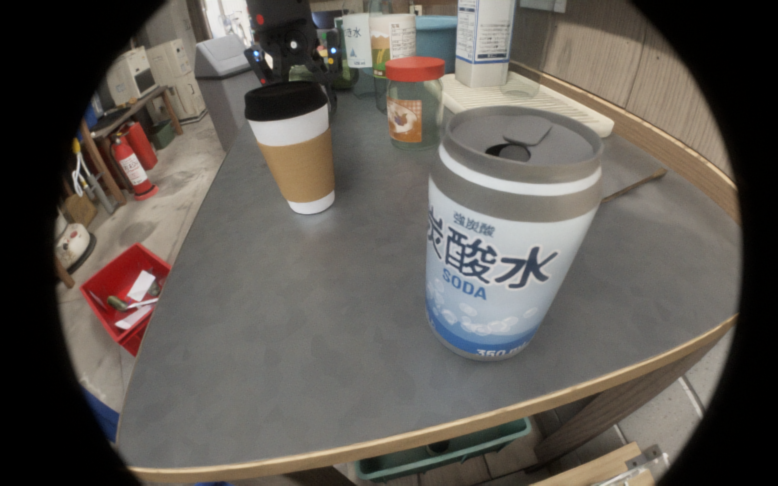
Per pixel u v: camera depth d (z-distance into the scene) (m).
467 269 0.115
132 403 0.153
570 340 0.174
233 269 0.231
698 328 0.171
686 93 0.281
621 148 0.361
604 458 0.422
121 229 1.694
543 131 0.105
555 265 0.107
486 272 0.111
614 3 0.333
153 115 2.937
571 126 0.111
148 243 1.574
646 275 0.207
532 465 0.671
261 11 0.308
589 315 0.186
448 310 0.141
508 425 0.681
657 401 0.393
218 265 0.235
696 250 0.223
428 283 0.152
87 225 1.744
